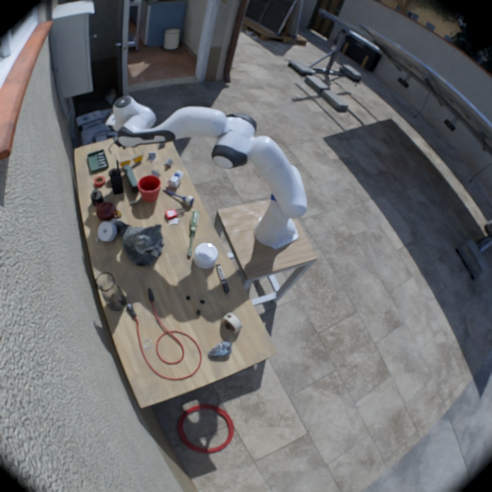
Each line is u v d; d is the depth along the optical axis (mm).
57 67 962
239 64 3790
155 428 1186
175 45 3692
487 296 2543
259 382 1702
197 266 1189
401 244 2557
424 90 4319
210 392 1612
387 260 2413
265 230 1337
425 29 3483
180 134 916
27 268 420
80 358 569
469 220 3160
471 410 1797
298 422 1606
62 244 787
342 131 3321
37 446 203
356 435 1604
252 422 1561
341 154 3042
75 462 267
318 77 4142
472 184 3766
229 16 2503
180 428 1448
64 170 1136
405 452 1557
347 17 4924
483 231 3156
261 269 1330
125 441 579
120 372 1028
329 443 1554
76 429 342
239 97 3225
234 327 1034
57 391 351
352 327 2019
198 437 1452
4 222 350
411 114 4441
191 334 1047
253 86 3455
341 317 2043
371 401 1750
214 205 2303
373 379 1839
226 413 1550
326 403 1700
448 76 3665
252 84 3483
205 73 3174
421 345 2053
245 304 1151
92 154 1366
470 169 4065
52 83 963
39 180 637
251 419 1571
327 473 1435
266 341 1092
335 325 2002
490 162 3648
